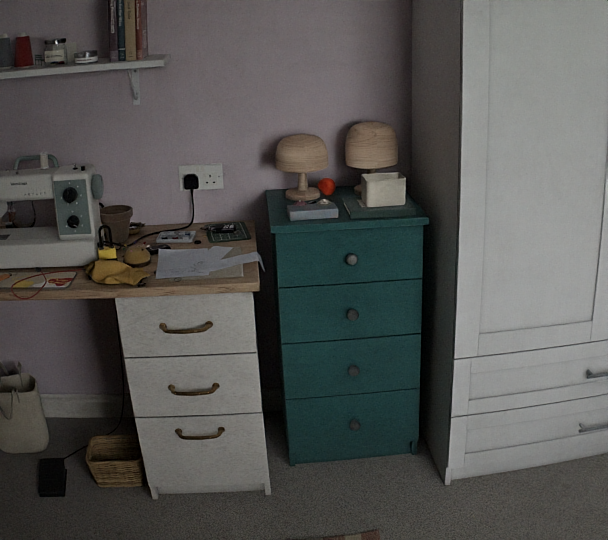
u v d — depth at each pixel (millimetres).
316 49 2381
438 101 2125
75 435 2436
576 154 2004
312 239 2129
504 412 2179
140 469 2268
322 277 2165
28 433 2265
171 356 1993
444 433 2227
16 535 1860
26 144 2284
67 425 2494
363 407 2306
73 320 2470
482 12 1847
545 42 1905
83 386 2542
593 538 1938
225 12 2298
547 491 2183
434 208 2238
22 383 2334
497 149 1959
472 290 2046
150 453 2059
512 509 2106
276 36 2347
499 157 1966
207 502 2134
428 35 2191
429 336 2377
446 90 2034
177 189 2420
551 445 2251
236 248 2196
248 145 2424
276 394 2667
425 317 2422
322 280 2167
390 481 2270
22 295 1844
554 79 1936
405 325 2253
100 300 2470
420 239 2187
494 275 2055
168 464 2078
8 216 2333
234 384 2043
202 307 1967
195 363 2006
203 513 2078
